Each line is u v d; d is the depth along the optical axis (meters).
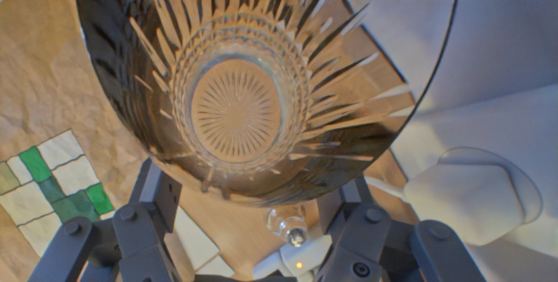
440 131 0.114
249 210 0.259
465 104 0.106
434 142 0.122
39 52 0.212
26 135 0.241
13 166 0.255
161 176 0.089
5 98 0.229
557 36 0.068
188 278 0.294
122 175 0.250
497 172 0.095
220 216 0.264
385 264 0.081
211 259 0.286
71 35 0.206
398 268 0.080
